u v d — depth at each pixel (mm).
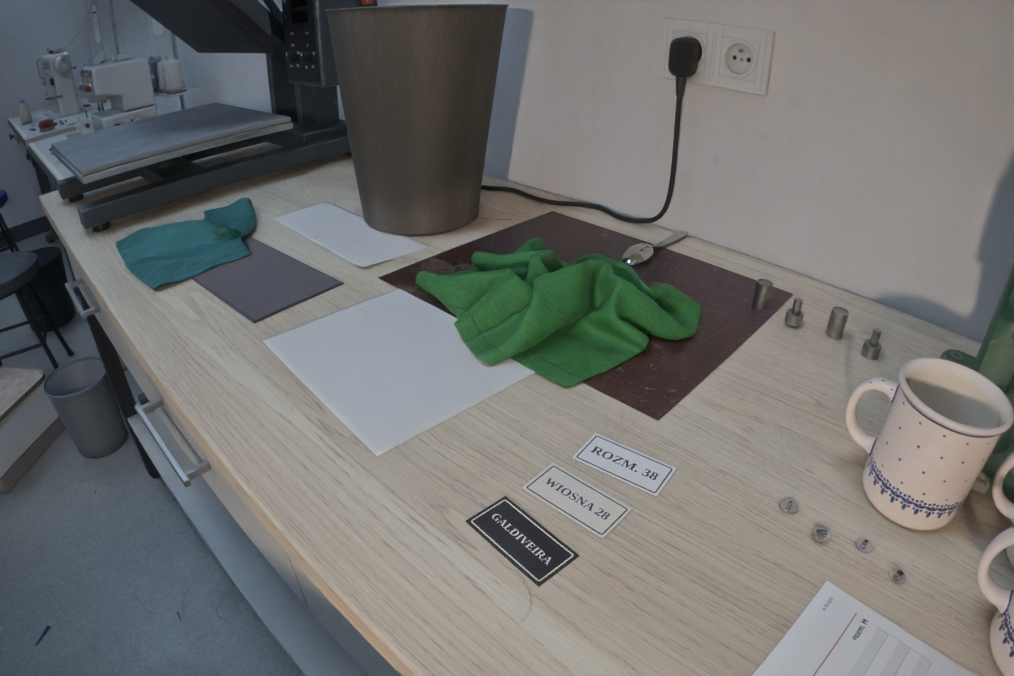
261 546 582
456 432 469
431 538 378
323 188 1001
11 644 990
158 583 1192
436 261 737
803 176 691
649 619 326
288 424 472
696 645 310
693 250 784
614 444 457
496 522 390
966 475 336
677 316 621
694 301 630
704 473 430
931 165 576
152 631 1084
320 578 353
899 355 569
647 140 827
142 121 1084
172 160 1009
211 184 975
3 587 1109
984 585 287
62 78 2233
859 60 586
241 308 633
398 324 608
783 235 740
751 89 682
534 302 552
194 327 600
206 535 1063
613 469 434
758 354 569
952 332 612
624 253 748
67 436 1592
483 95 732
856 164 638
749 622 321
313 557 360
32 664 962
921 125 567
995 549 277
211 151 1187
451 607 334
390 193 777
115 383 1300
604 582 350
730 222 788
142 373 763
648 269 726
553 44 867
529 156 991
